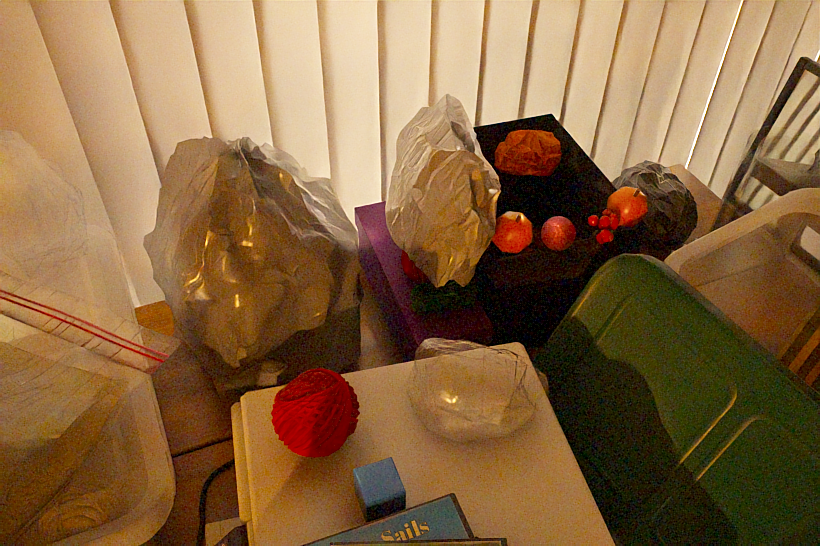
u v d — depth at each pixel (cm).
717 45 120.1
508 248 78.8
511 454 65.9
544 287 85.9
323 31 90.0
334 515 61.4
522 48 104.9
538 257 81.8
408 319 83.7
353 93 98.8
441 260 74.9
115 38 82.2
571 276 86.1
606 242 83.9
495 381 71.7
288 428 61.7
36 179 88.4
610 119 121.3
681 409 70.1
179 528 75.6
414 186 76.8
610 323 76.5
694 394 69.3
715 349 68.1
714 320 68.1
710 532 67.2
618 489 74.5
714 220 112.3
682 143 133.1
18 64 79.8
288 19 88.4
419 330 82.5
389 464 60.4
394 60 97.4
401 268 89.7
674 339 71.2
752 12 118.0
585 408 78.2
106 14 80.2
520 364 73.2
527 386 71.3
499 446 66.4
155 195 97.6
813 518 60.9
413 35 96.7
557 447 66.5
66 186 91.4
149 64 85.0
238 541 61.6
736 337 66.2
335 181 106.2
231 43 87.6
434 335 82.0
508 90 109.0
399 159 84.0
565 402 80.1
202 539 74.5
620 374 75.3
